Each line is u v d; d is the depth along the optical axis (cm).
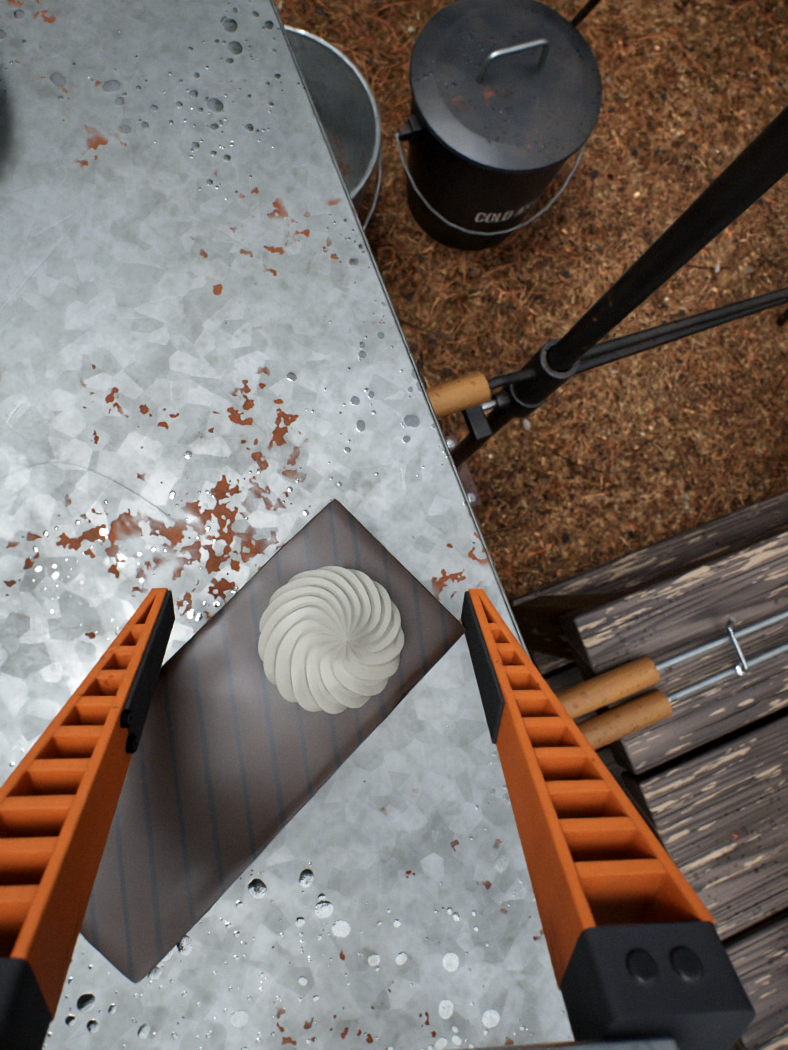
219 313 22.5
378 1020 19.9
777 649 53.0
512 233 108.2
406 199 106.8
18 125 22.7
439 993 20.2
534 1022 20.3
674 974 9.4
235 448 21.9
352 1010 19.8
